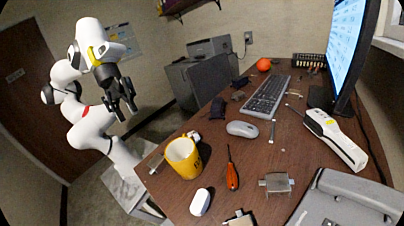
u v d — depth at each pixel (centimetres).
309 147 27.3
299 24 74.4
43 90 34.1
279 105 45.6
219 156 34.1
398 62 13.2
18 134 64.2
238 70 138.9
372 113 24.7
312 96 42.4
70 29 88.5
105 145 44.0
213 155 34.9
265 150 31.5
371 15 8.6
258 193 22.9
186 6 122.1
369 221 7.3
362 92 32.6
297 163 25.3
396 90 14.5
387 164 13.5
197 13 127.0
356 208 10.1
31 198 50.8
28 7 46.8
